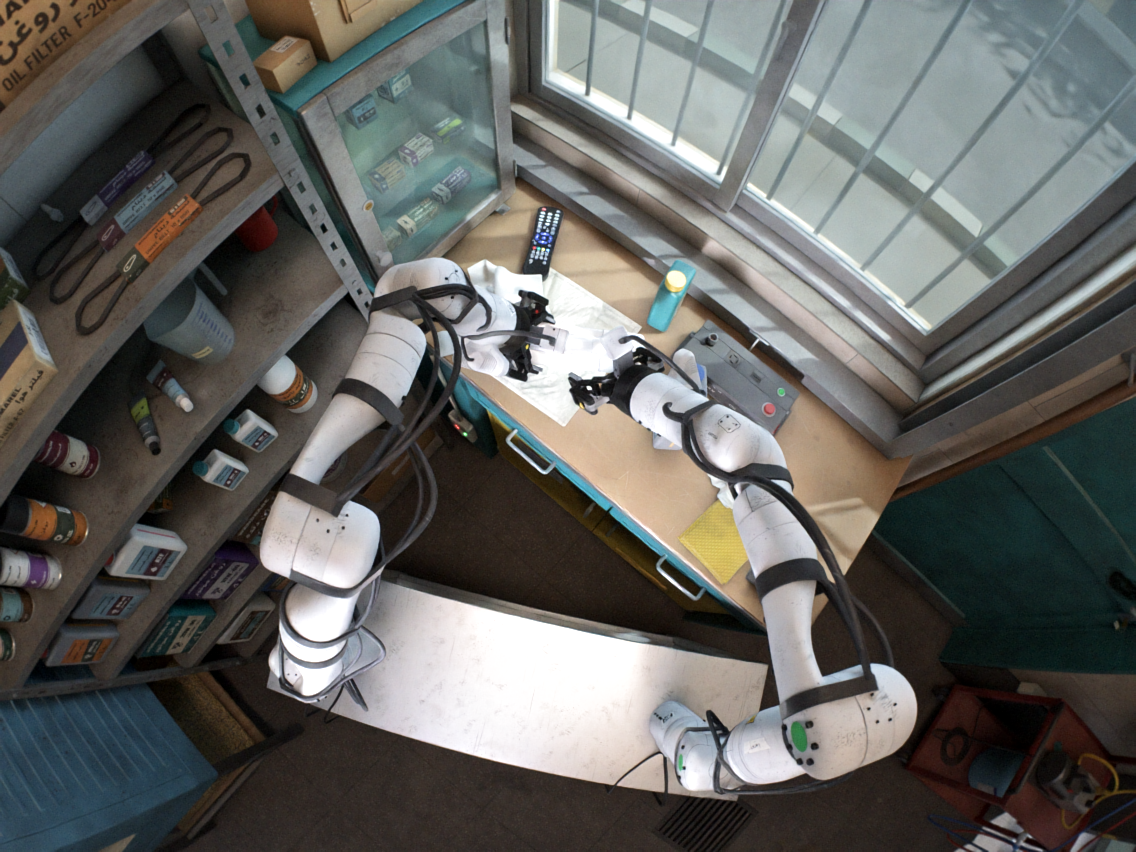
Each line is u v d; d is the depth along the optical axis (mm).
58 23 299
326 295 917
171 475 841
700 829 1690
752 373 1091
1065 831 1039
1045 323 657
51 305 581
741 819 1691
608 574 1956
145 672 1185
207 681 1604
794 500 430
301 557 459
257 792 1676
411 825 1674
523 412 1124
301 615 572
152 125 676
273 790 1684
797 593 466
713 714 752
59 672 935
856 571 1962
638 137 1122
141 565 958
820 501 1080
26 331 522
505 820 1692
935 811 1660
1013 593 1440
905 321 1015
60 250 608
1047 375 627
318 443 506
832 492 1086
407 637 1066
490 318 700
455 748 1003
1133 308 441
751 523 530
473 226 1207
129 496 806
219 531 1107
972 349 874
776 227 1096
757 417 1066
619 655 1064
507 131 1040
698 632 1899
